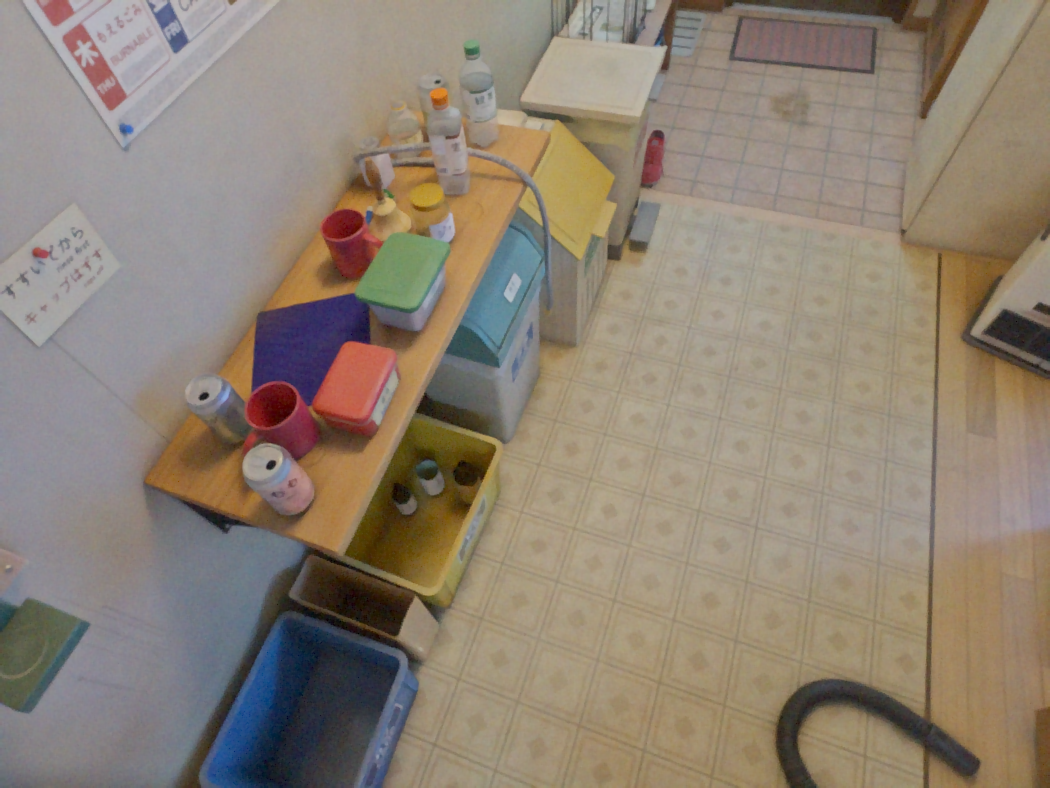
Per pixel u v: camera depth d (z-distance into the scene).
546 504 1.790
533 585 1.673
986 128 1.803
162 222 0.909
